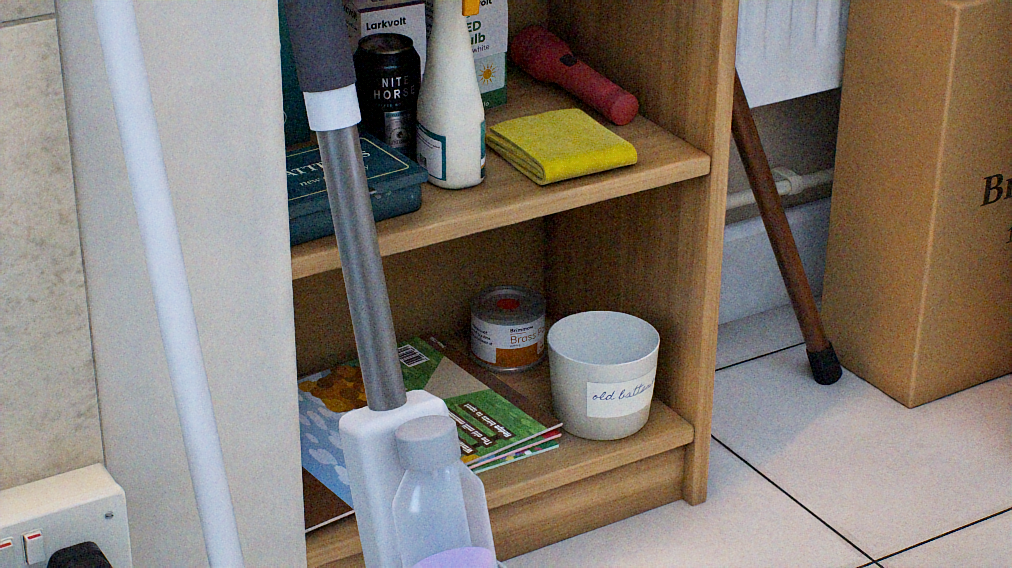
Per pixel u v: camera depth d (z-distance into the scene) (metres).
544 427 1.742
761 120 2.065
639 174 1.613
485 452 1.706
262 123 1.219
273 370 1.303
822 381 2.015
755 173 1.883
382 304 1.079
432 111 1.556
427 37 1.712
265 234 1.255
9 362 1.187
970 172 1.873
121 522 1.232
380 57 1.573
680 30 1.643
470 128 1.556
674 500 1.821
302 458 1.699
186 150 1.199
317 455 1.704
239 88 1.200
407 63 1.580
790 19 1.885
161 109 1.178
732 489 1.842
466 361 1.846
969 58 1.806
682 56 1.650
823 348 1.996
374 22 1.628
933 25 1.805
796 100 2.080
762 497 1.830
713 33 1.602
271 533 1.360
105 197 1.182
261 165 1.232
